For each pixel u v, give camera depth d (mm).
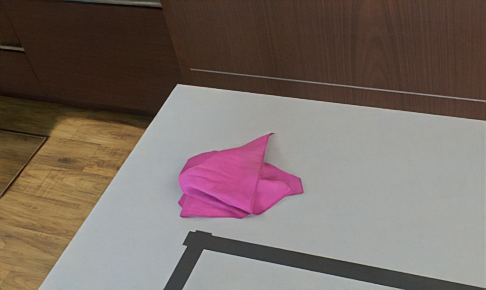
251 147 1424
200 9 1984
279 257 1257
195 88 1630
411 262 1205
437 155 1365
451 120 1424
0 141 3078
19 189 2845
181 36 2080
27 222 2709
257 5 1904
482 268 1174
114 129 3008
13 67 3013
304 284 1209
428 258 1205
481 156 1345
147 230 1353
